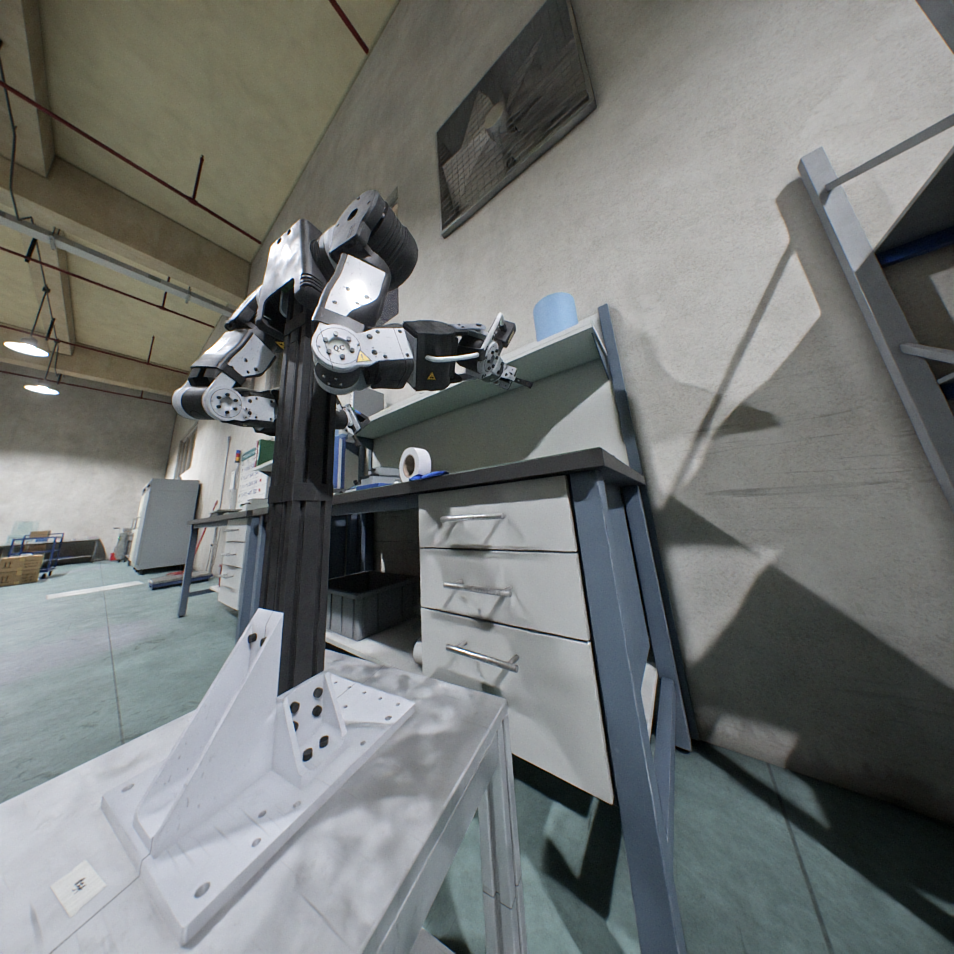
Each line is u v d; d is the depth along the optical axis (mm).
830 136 880
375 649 1141
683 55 1186
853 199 832
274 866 228
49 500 8374
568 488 532
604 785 424
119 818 264
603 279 1262
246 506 2417
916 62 795
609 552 468
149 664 1607
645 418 1084
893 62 821
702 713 875
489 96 2041
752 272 950
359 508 961
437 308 1960
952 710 631
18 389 8308
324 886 213
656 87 1237
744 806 675
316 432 421
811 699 752
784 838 608
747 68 1040
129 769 331
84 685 1423
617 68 1367
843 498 766
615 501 890
